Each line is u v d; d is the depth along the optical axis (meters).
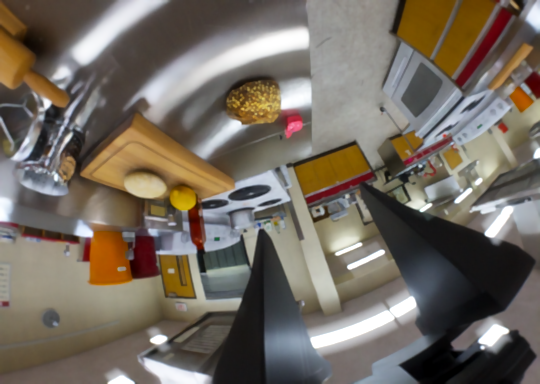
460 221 1.910
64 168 0.118
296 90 0.299
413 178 6.084
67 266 0.800
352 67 1.308
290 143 0.478
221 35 0.165
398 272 1.900
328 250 5.611
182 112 0.252
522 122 2.056
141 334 1.201
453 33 0.474
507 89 0.441
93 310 0.811
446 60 0.620
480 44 0.349
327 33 0.954
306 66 0.252
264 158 0.512
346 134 2.548
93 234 0.269
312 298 2.011
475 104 0.733
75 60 0.083
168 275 2.447
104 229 0.280
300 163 2.905
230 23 0.155
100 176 0.235
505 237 0.770
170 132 0.280
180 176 0.365
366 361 0.637
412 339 0.628
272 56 0.219
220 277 2.334
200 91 0.231
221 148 0.391
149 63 0.153
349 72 1.359
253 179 0.644
